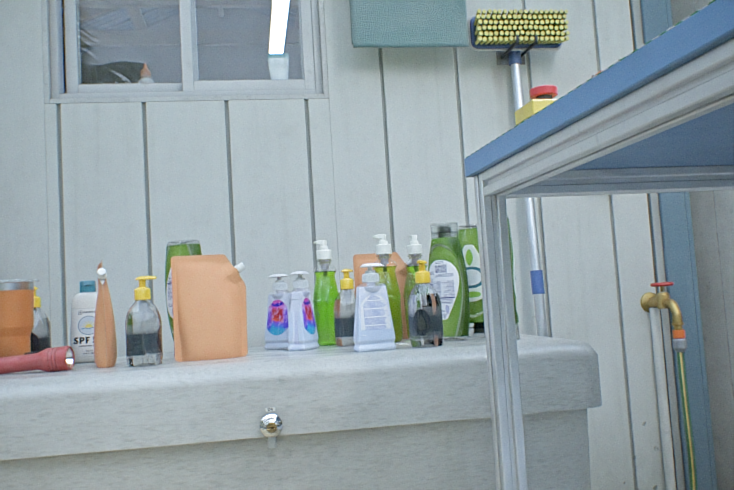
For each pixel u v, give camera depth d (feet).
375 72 6.451
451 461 4.278
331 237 6.266
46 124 6.000
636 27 6.864
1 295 4.560
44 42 6.055
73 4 6.265
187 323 4.610
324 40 6.408
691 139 3.251
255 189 6.206
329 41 6.414
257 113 6.265
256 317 6.114
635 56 2.281
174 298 4.631
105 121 6.072
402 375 4.188
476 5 6.647
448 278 4.986
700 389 6.584
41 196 5.945
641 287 6.644
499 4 6.681
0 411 3.858
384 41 6.195
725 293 6.994
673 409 6.586
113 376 4.035
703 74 2.054
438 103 6.512
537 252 6.275
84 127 6.043
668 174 3.980
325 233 6.261
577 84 6.725
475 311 5.228
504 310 3.766
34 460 3.941
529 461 4.348
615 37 6.823
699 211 7.260
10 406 3.867
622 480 6.458
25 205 5.921
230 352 4.660
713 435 7.176
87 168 6.017
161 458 4.038
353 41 6.147
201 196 6.134
